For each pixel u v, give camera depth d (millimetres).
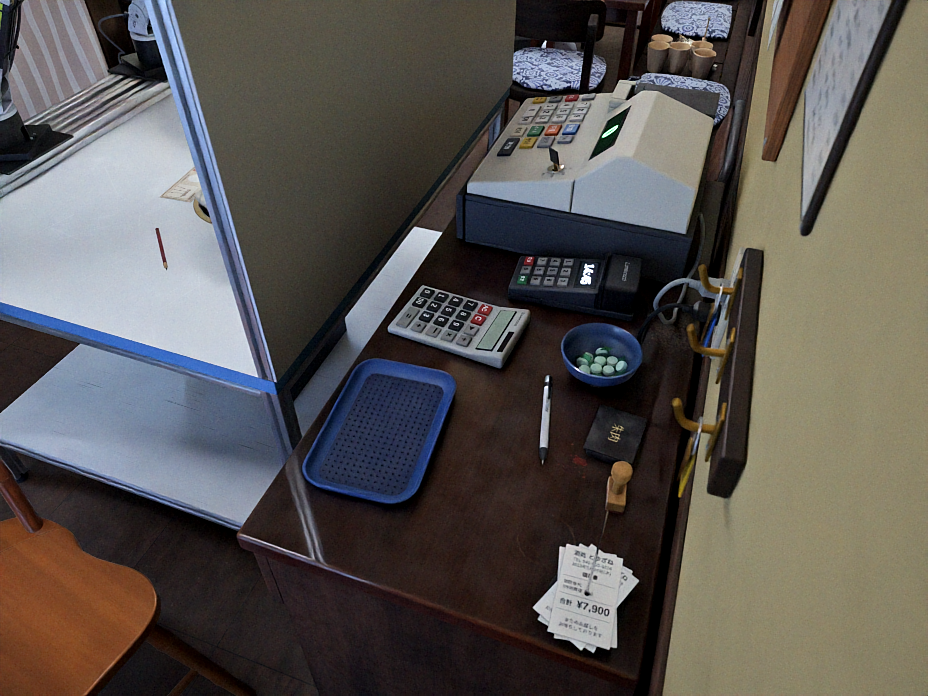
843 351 305
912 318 234
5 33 1379
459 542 738
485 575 710
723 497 493
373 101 1165
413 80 1296
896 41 354
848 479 257
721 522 507
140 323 1193
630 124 1014
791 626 281
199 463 1640
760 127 1043
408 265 2203
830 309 346
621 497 756
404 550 731
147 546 1737
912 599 184
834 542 255
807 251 441
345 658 897
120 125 1734
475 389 900
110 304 1230
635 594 695
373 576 710
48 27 2514
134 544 1741
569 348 913
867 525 228
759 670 312
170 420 1737
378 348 956
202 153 833
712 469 493
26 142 1539
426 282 1063
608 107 1145
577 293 984
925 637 173
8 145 1516
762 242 675
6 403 2087
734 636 377
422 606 695
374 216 1279
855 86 391
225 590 1651
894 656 187
